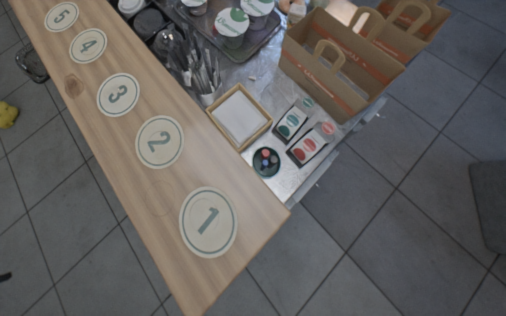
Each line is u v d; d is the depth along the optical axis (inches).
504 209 44.77
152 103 26.08
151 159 23.50
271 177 26.21
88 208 60.63
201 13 38.36
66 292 53.72
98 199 61.23
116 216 58.98
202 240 20.09
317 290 48.28
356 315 46.00
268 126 28.11
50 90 77.37
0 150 70.70
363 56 26.83
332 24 27.78
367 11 23.00
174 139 24.04
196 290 18.76
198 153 23.18
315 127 27.34
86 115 26.52
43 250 57.92
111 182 23.11
